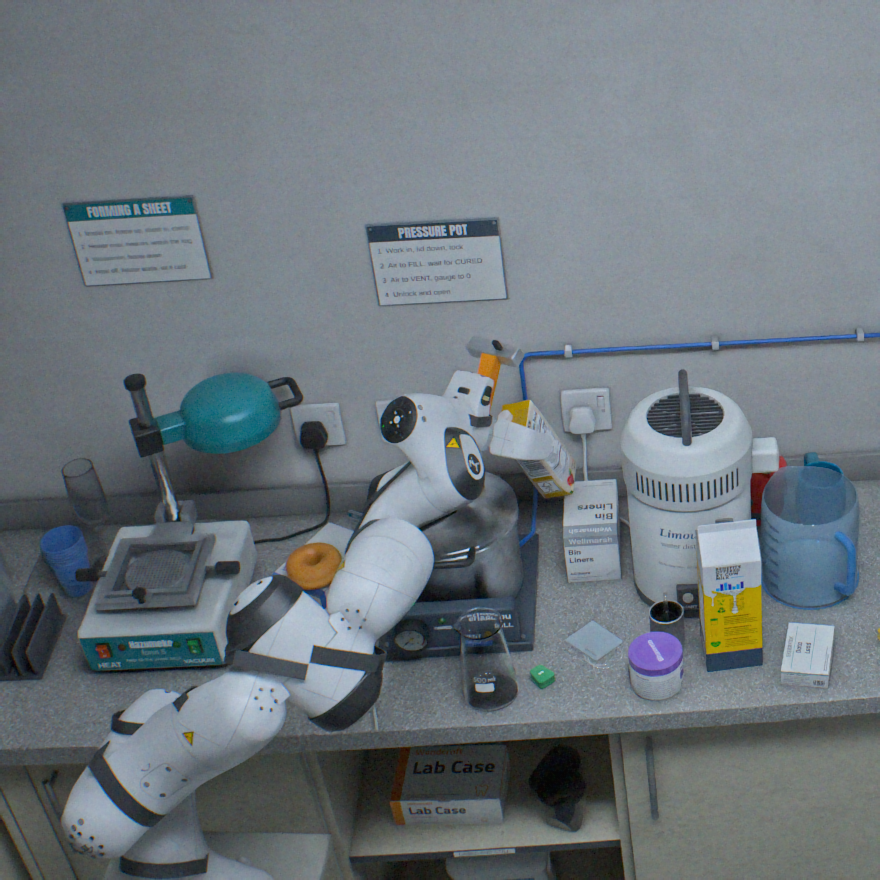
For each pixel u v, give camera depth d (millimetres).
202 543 2351
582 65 2241
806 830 2501
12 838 2306
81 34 2111
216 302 2385
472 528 2312
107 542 2549
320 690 1774
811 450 2696
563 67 2239
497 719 2228
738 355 2565
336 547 2493
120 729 1860
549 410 2581
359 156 2277
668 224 2409
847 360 2597
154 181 2255
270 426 2358
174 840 1912
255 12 2130
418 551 1899
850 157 2381
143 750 1779
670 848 2487
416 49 2194
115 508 2570
